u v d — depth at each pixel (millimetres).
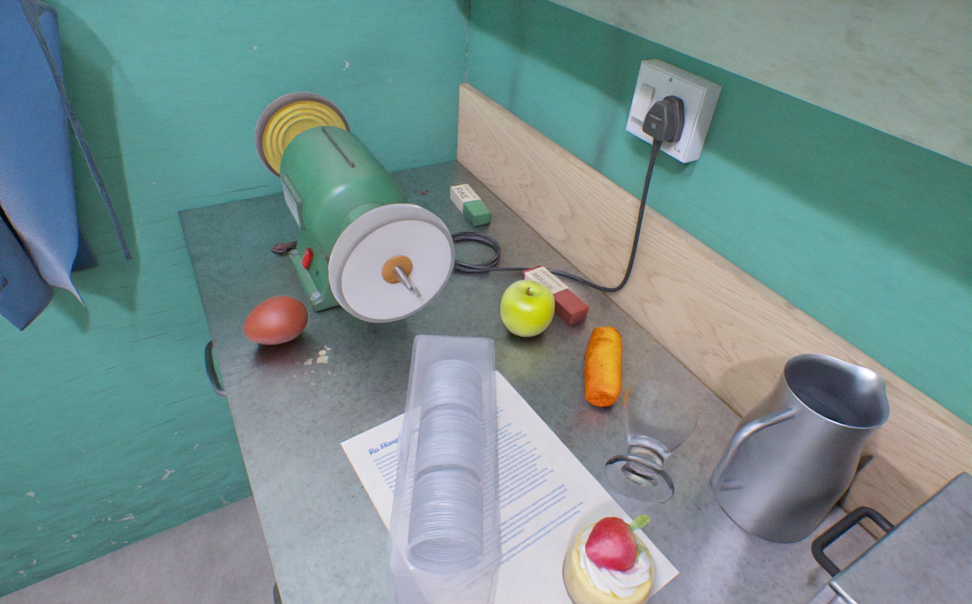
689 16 610
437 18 984
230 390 647
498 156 1010
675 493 581
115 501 1232
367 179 667
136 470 1213
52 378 999
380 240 590
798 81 525
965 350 463
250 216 941
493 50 969
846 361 535
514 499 562
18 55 664
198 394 1182
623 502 569
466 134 1096
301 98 829
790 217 568
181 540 1345
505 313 727
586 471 594
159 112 848
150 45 794
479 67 1024
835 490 491
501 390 675
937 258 464
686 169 668
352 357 701
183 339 1089
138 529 1315
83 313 962
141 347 1053
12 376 961
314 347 711
